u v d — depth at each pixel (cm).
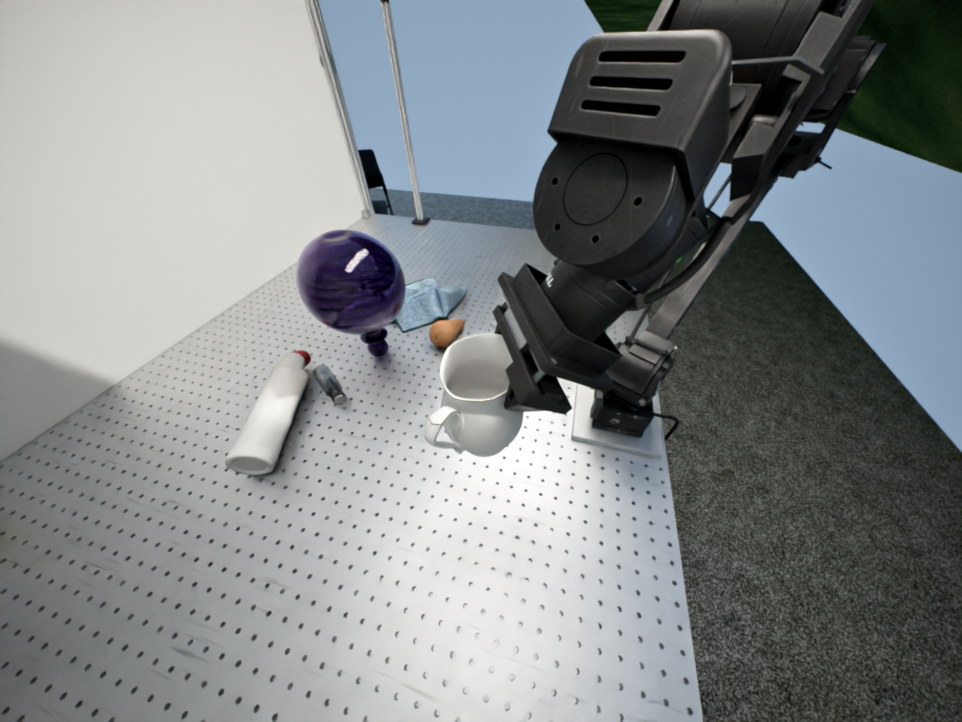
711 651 98.7
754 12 12.5
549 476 53.0
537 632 39.7
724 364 188.5
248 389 66.9
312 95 100.8
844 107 34.3
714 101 9.6
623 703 34.5
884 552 117.8
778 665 96.4
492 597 41.3
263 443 51.0
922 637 100.8
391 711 34.2
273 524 47.8
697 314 224.2
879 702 90.8
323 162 110.0
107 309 64.6
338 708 34.4
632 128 10.5
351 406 63.6
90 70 56.5
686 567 114.7
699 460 144.5
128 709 34.4
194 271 78.3
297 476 53.1
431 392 66.1
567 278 19.0
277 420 54.7
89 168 58.6
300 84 96.1
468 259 108.1
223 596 41.9
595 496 50.5
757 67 13.2
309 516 48.6
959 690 92.5
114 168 61.7
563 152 12.8
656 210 11.1
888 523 125.0
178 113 69.5
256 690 35.4
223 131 78.6
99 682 35.9
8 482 52.6
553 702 34.6
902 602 107.2
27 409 57.0
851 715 89.1
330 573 43.2
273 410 55.1
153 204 68.4
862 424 158.0
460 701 34.7
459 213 365.4
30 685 35.7
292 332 80.4
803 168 42.3
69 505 49.9
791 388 174.9
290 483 52.3
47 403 59.1
